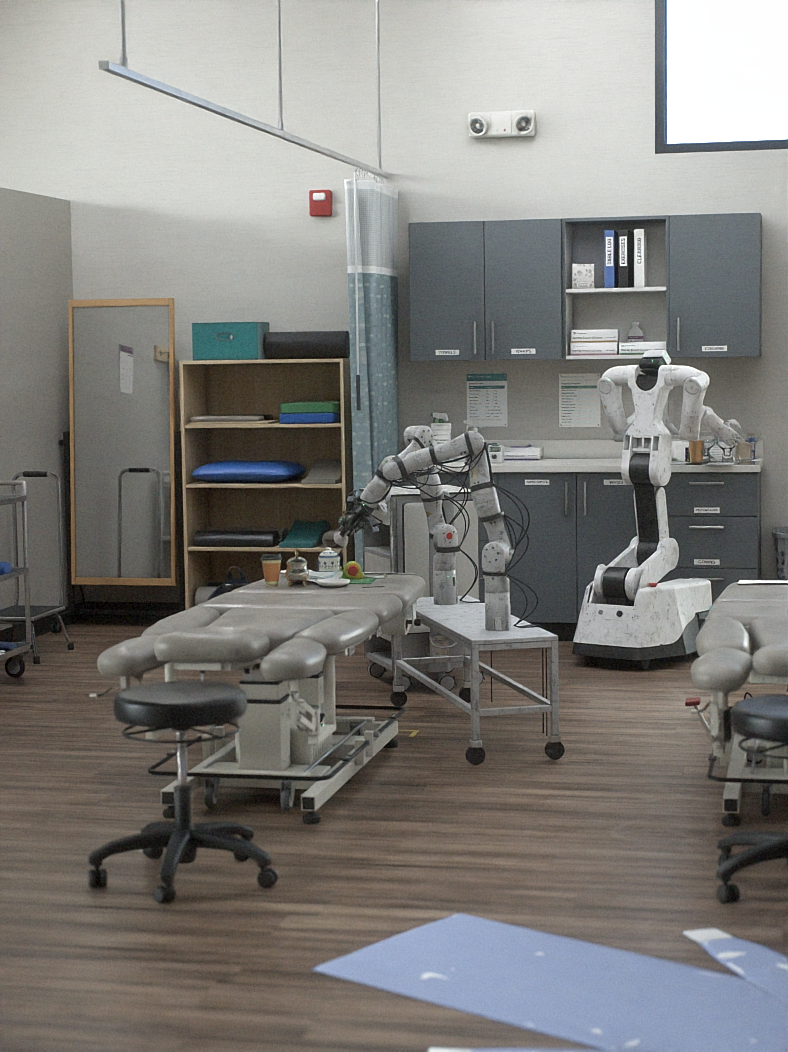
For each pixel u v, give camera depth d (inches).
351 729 280.75
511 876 213.94
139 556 408.28
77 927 197.34
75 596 422.39
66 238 416.06
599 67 390.78
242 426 397.38
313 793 239.30
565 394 398.51
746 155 386.19
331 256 406.64
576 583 378.98
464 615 294.28
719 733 229.72
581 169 393.56
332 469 402.30
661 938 190.79
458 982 177.90
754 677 236.59
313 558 413.13
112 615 425.09
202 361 397.72
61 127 416.81
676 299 378.72
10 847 229.74
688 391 353.82
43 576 404.68
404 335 404.89
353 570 288.04
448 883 211.52
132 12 410.87
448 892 208.02
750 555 371.10
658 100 389.04
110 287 417.93
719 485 371.08
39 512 402.38
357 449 380.45
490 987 176.28
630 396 395.89
